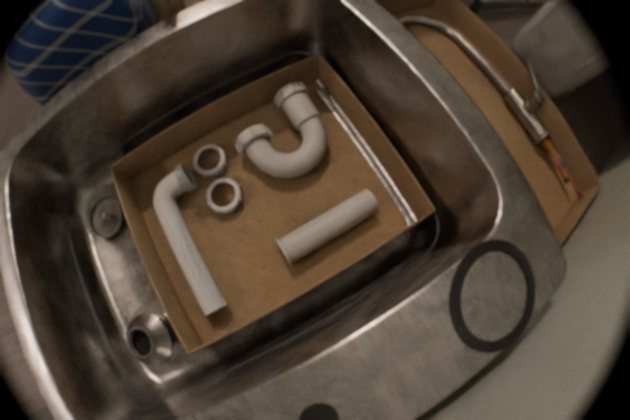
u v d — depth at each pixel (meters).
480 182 0.308
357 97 0.464
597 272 0.252
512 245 0.263
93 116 0.363
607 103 0.590
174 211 0.440
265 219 0.471
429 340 0.246
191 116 0.441
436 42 0.581
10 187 0.290
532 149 0.522
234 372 0.344
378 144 0.462
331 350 0.246
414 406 0.231
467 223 0.341
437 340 0.245
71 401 0.232
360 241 0.464
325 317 0.402
